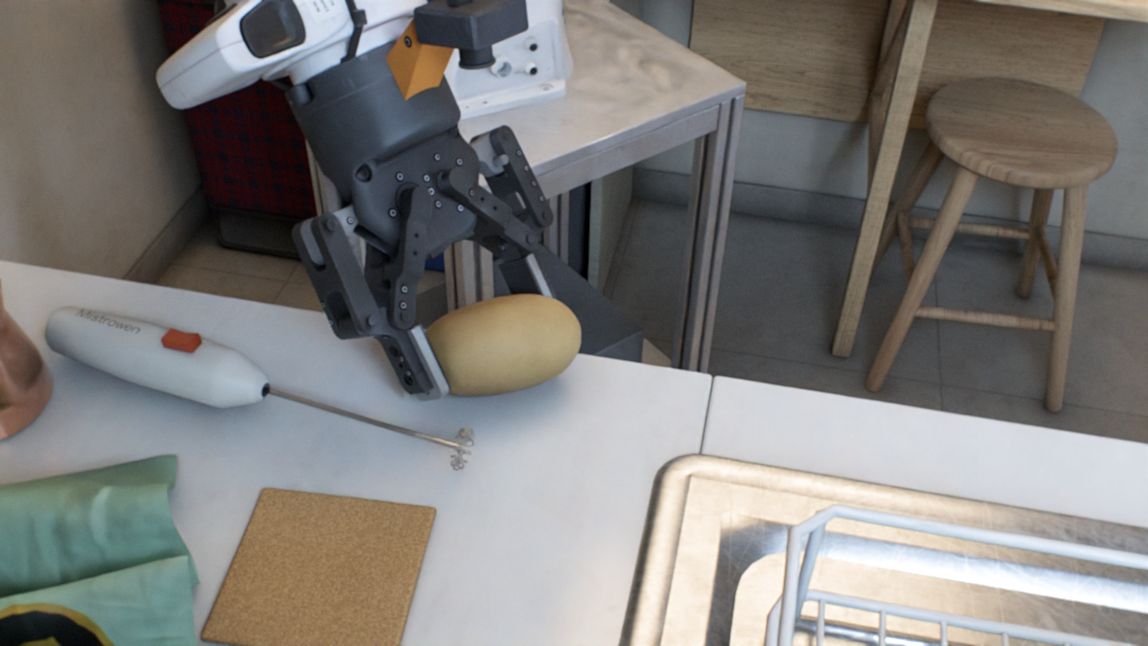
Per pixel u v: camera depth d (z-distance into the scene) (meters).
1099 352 1.952
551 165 1.191
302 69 0.508
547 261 1.708
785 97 2.038
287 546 0.495
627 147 1.255
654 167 2.226
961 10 1.859
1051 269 1.819
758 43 1.979
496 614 0.475
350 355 0.596
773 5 1.925
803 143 2.118
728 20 1.962
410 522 0.507
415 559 0.491
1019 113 1.698
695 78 1.324
